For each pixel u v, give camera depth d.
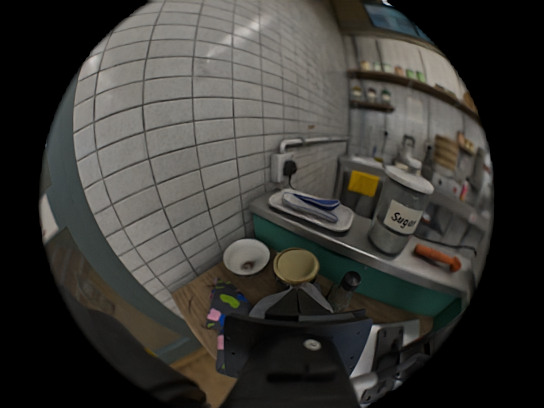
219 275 0.331
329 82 0.621
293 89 0.413
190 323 0.199
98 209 0.121
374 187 0.878
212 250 0.362
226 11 0.118
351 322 0.055
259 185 0.435
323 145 0.741
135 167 0.170
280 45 0.289
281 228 0.363
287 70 0.358
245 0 0.108
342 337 0.052
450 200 0.403
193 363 0.367
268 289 0.298
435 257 0.122
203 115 0.239
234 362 0.054
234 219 0.396
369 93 0.797
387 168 0.182
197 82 0.197
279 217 0.331
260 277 0.330
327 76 0.585
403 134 0.811
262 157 0.409
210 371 0.345
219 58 0.199
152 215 0.217
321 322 0.063
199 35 0.134
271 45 0.268
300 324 0.064
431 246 0.162
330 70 0.599
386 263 0.179
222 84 0.238
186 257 0.301
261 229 0.426
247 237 0.463
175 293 0.261
